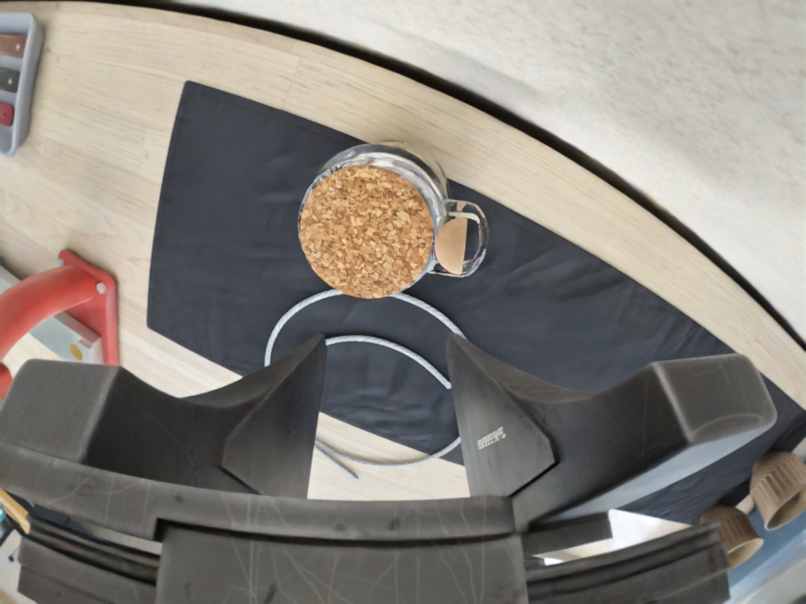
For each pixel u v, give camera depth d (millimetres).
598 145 179
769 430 302
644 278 249
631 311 261
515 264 257
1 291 296
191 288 293
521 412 72
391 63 244
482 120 218
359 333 295
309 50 206
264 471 75
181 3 207
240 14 214
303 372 110
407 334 291
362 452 357
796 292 142
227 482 58
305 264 274
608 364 284
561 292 262
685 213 197
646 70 65
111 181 257
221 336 312
